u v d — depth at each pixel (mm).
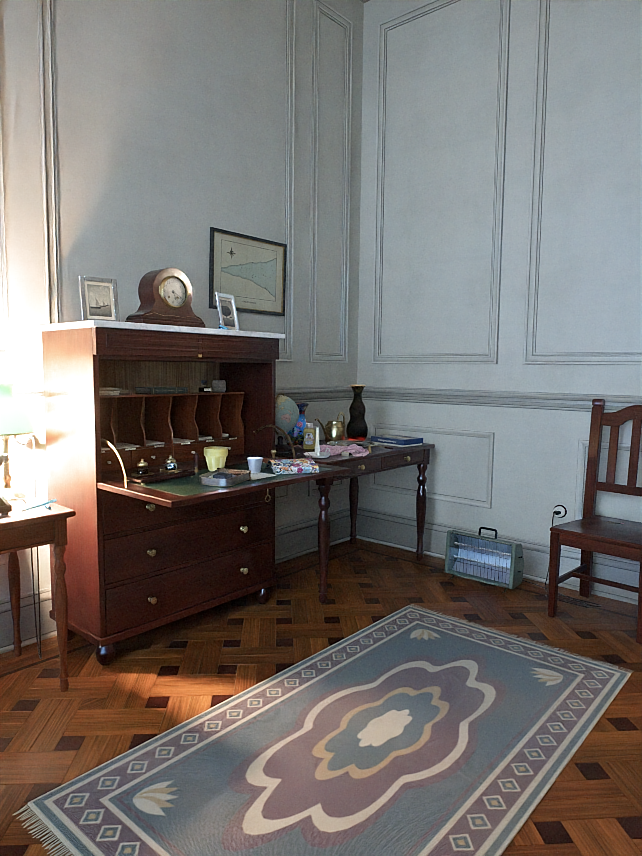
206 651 2558
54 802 1642
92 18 2627
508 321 3508
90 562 2377
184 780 1741
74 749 1885
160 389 2757
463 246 3659
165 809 1624
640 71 2972
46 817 1586
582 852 1500
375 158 4028
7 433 2248
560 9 3196
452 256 3711
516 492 3548
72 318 2666
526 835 1555
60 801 1646
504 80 3411
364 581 3433
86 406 2313
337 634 2740
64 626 2195
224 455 2580
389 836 1539
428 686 2282
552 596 2937
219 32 3142
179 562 2627
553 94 3252
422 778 1763
